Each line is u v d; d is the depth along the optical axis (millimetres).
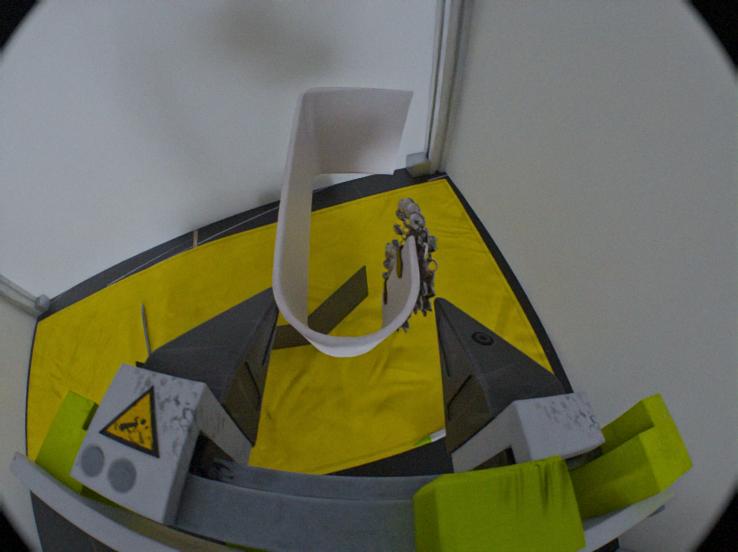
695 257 122
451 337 88
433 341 379
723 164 75
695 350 128
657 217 154
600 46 134
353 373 365
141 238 473
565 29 157
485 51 283
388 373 362
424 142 513
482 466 54
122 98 245
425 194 517
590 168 216
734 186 71
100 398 344
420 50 338
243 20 235
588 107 185
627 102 141
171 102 290
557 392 60
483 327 90
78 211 345
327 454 313
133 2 147
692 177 107
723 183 80
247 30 249
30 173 229
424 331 387
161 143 336
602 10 108
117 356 386
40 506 197
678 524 95
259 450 316
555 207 289
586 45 148
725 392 89
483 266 433
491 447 53
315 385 359
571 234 275
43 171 245
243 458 62
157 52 220
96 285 472
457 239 461
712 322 109
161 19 186
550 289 341
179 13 191
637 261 189
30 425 292
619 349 229
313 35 284
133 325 414
